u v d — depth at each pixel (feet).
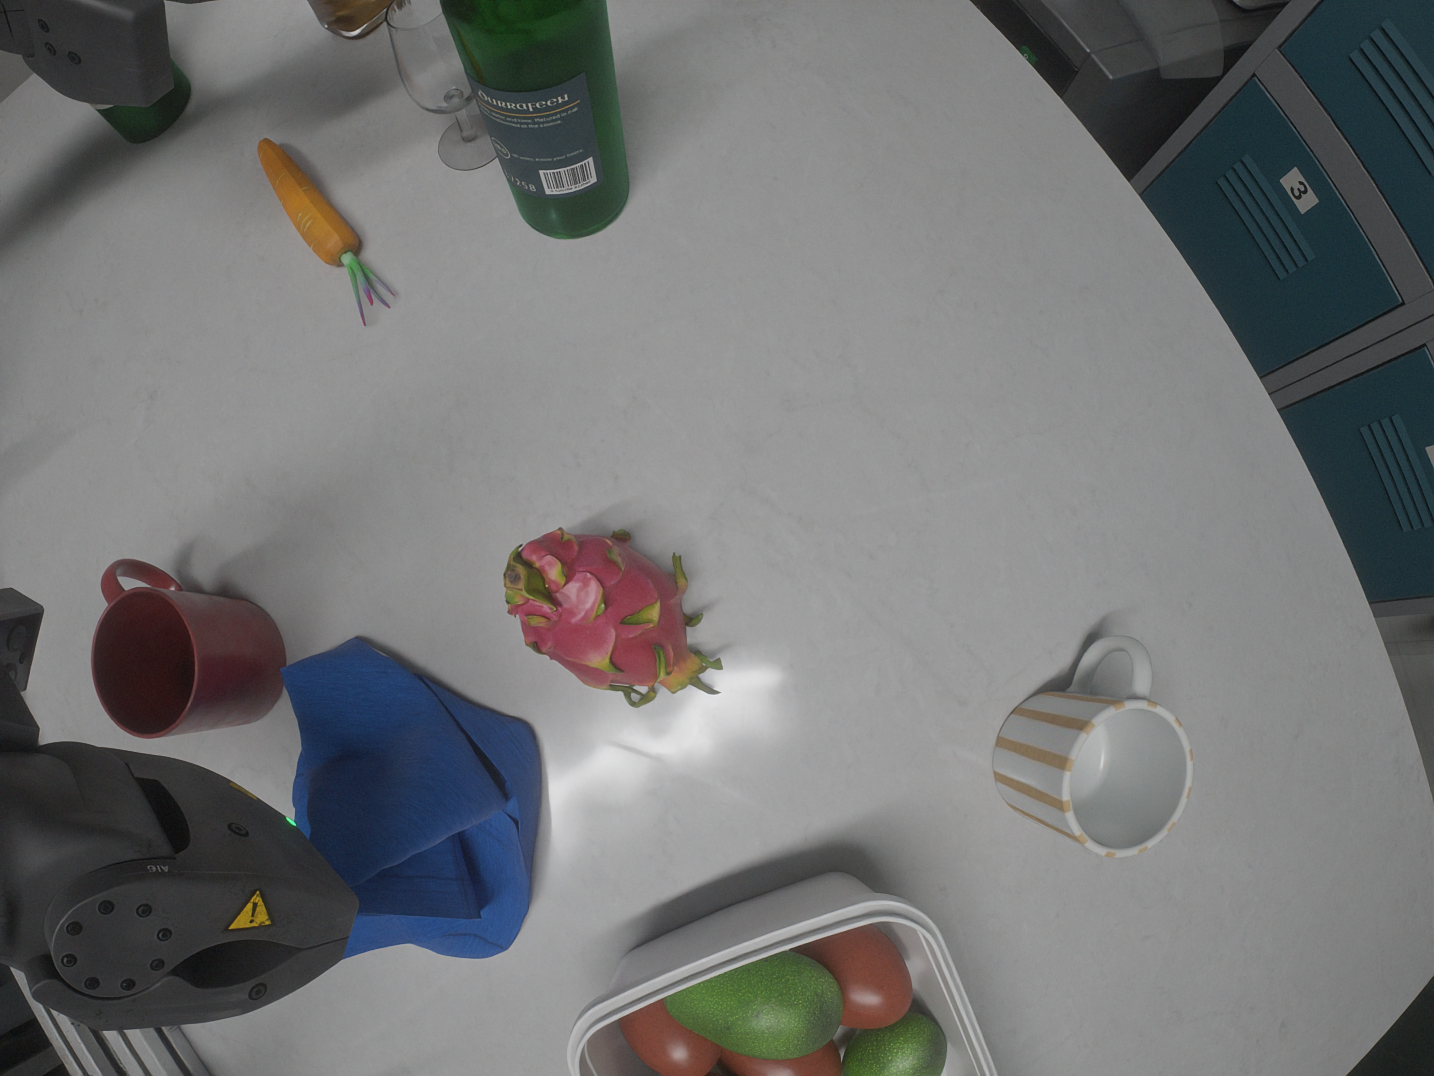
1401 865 1.345
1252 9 1.938
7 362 1.492
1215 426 1.498
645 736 1.395
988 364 1.506
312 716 1.266
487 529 1.445
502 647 1.414
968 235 1.549
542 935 1.336
